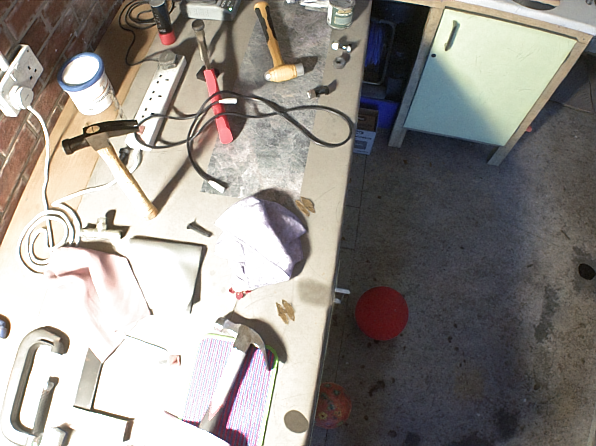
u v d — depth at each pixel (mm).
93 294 872
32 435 737
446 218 1994
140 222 956
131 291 882
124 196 983
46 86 1011
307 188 989
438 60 1558
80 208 971
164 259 908
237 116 1073
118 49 1185
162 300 877
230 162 1017
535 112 1703
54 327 855
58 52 1026
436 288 1856
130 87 1121
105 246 932
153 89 1076
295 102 1090
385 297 1632
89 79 990
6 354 829
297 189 987
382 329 1609
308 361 832
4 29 813
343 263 1908
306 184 993
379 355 1741
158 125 1044
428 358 1732
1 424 750
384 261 1910
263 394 803
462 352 1738
